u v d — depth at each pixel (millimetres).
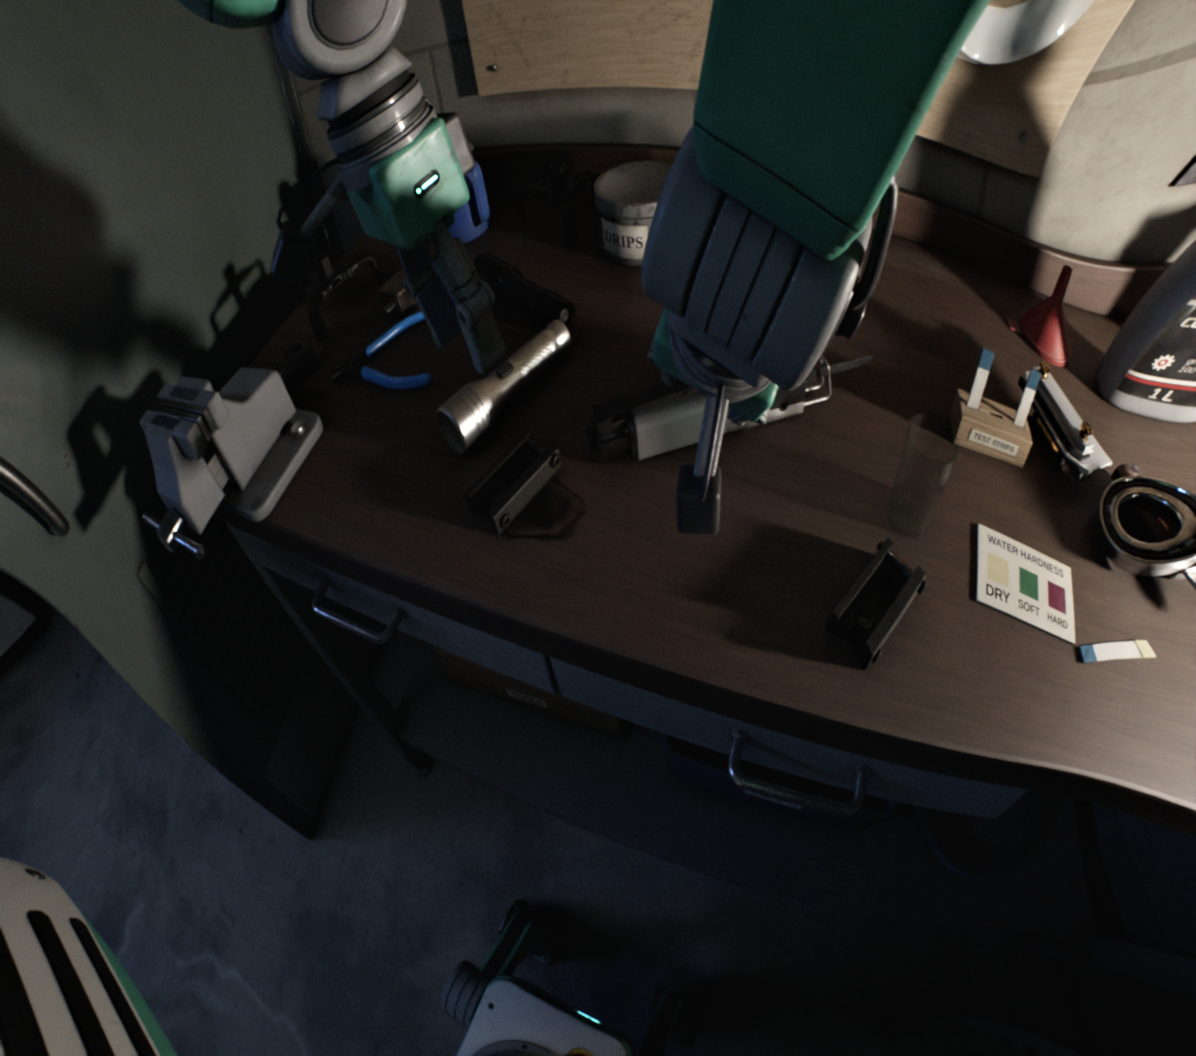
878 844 889
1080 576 356
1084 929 684
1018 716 315
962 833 849
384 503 514
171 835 1237
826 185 122
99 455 616
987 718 322
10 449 485
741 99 116
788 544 428
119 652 677
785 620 394
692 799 1005
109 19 530
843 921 987
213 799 1304
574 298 652
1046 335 498
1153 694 291
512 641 457
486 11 662
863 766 430
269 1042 928
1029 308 564
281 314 1012
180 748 1400
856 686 358
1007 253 581
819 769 463
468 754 1113
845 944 958
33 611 1807
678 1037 855
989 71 452
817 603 397
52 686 1591
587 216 769
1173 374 402
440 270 327
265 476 545
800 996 920
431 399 587
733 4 95
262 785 1058
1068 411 400
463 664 1104
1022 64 434
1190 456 400
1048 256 543
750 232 169
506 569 454
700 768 907
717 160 142
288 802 1146
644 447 481
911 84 82
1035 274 571
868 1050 807
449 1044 954
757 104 115
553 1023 660
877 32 78
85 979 135
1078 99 444
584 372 573
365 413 594
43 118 486
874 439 474
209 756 900
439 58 756
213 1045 917
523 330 630
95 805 1290
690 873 1109
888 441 470
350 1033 961
